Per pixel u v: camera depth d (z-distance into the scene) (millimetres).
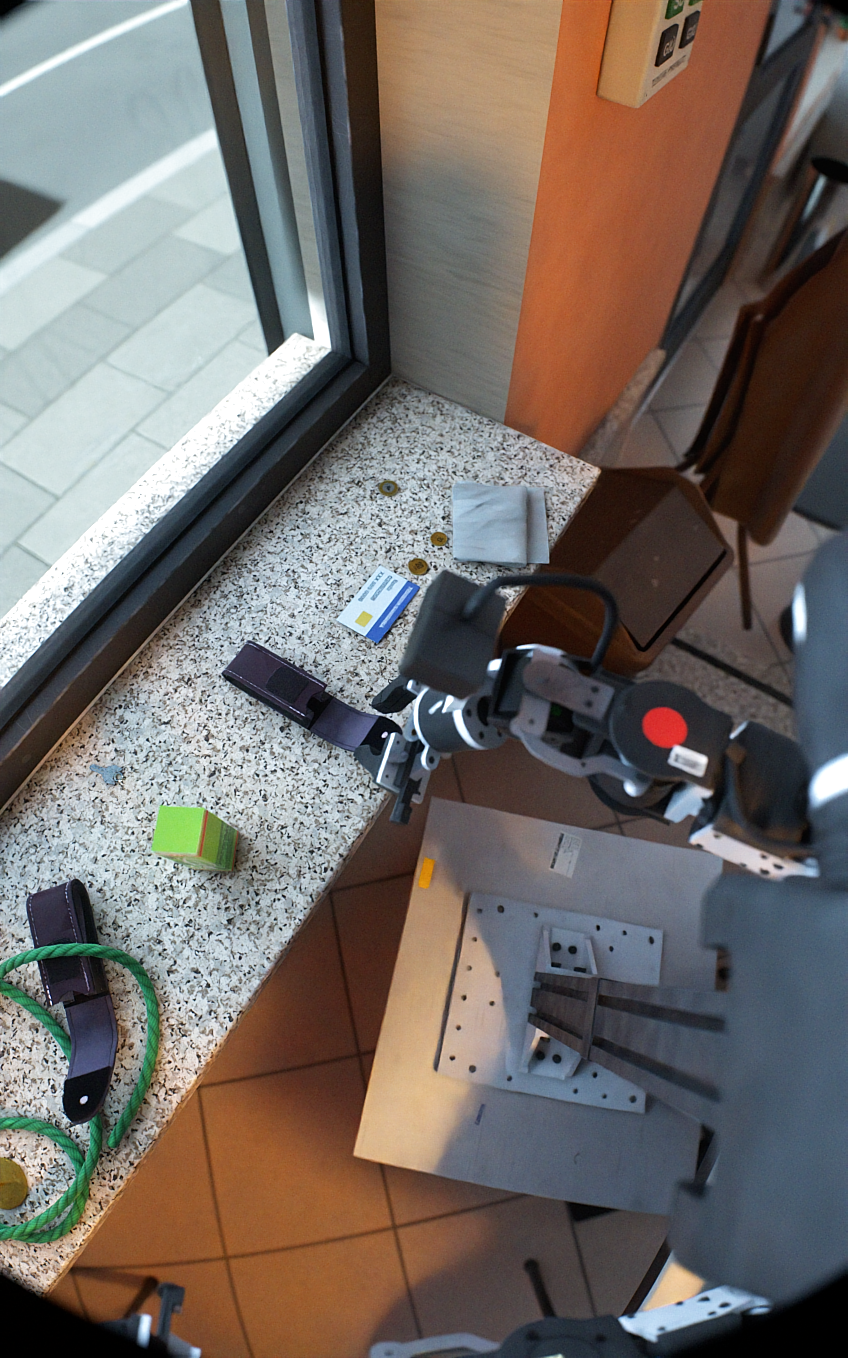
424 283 725
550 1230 1032
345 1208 1048
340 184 613
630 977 794
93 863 595
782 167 2039
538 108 505
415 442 821
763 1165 172
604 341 1104
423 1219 1042
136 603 661
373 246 688
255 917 577
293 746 647
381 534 759
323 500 781
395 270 732
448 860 867
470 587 402
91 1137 484
